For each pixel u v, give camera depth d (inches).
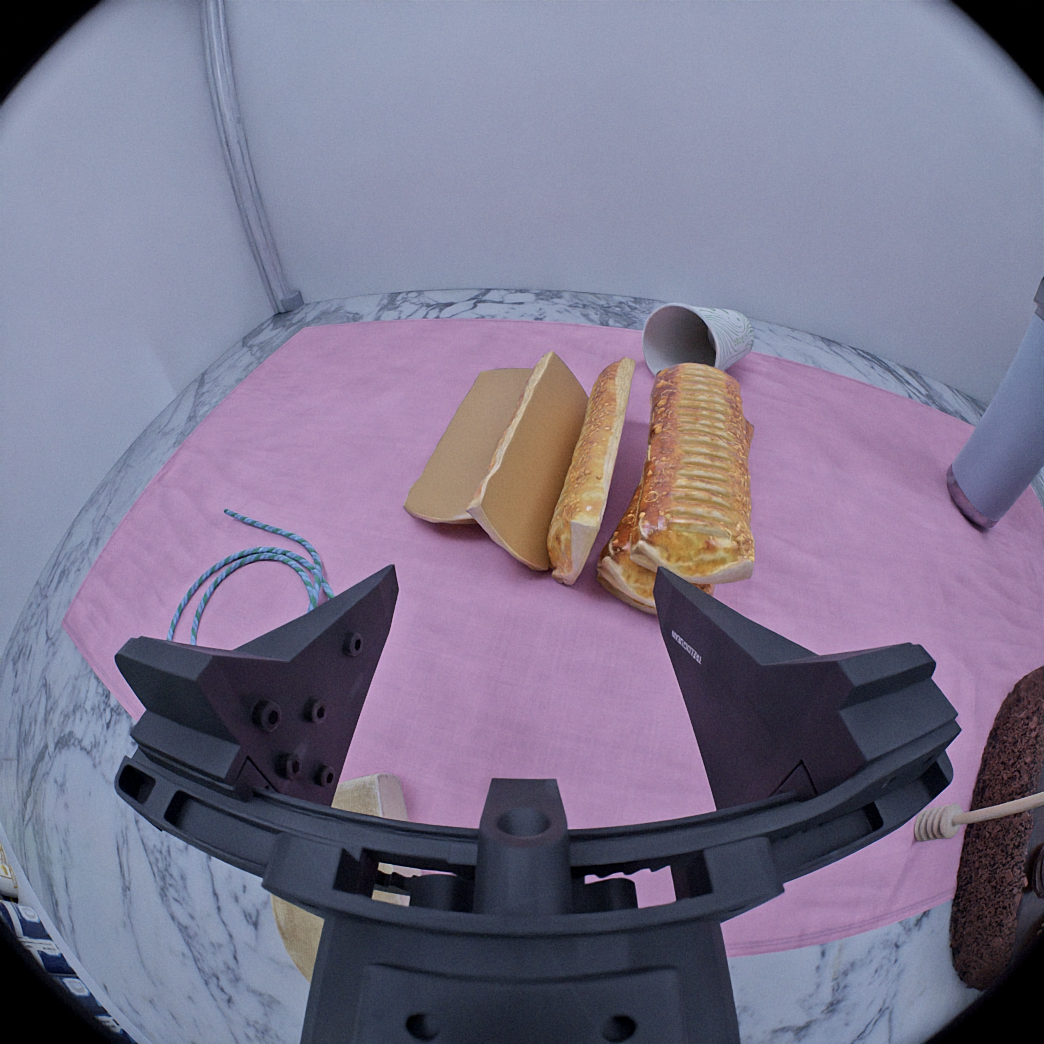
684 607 4.02
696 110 10.41
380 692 7.41
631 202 15.09
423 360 15.56
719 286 17.10
